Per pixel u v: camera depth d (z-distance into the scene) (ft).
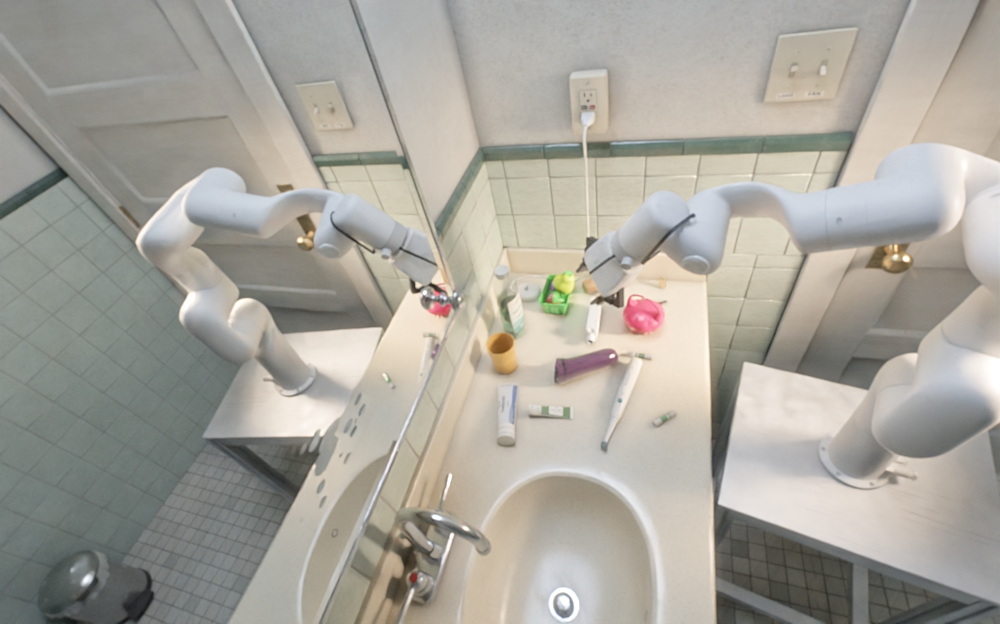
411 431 2.832
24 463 0.710
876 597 4.424
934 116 2.661
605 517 3.089
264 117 1.092
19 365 0.696
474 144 3.512
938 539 2.682
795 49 2.578
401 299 1.776
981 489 2.812
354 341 1.507
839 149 2.884
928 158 1.796
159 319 0.892
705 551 2.568
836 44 2.513
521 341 3.870
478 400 3.548
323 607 1.461
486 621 2.812
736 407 3.475
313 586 1.398
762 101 2.840
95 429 0.800
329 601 1.490
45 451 0.735
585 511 3.170
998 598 2.448
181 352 0.940
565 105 3.190
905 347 3.965
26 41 0.674
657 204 2.270
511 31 2.926
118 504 0.846
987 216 1.780
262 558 1.192
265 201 1.115
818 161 2.984
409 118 2.582
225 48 0.981
